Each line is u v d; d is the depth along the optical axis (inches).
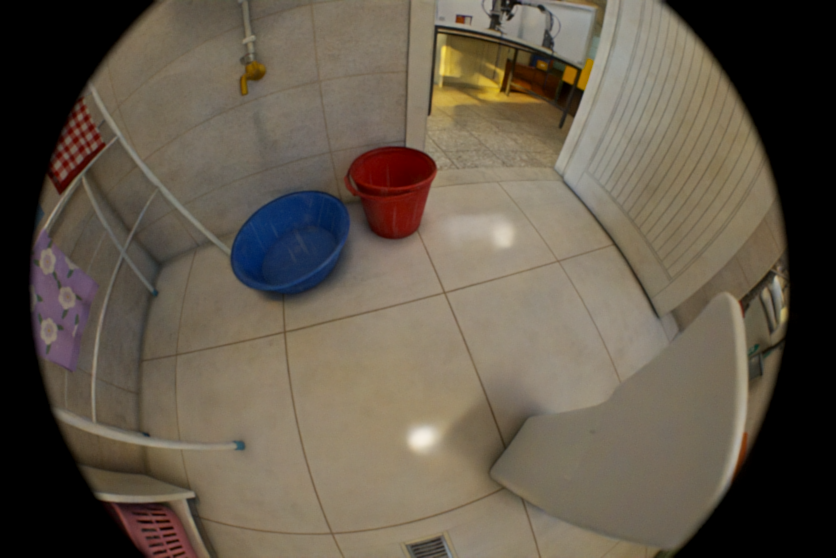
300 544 11.00
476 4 44.06
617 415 7.05
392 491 15.55
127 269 18.16
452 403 20.25
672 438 2.60
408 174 29.59
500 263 29.05
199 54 8.50
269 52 12.90
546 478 9.26
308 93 18.92
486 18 50.21
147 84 6.51
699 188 12.64
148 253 23.78
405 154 27.64
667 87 9.74
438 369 22.01
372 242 30.06
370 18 13.15
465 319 24.88
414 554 12.29
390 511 14.38
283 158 24.63
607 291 27.46
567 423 12.20
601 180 32.16
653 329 23.95
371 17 13.06
